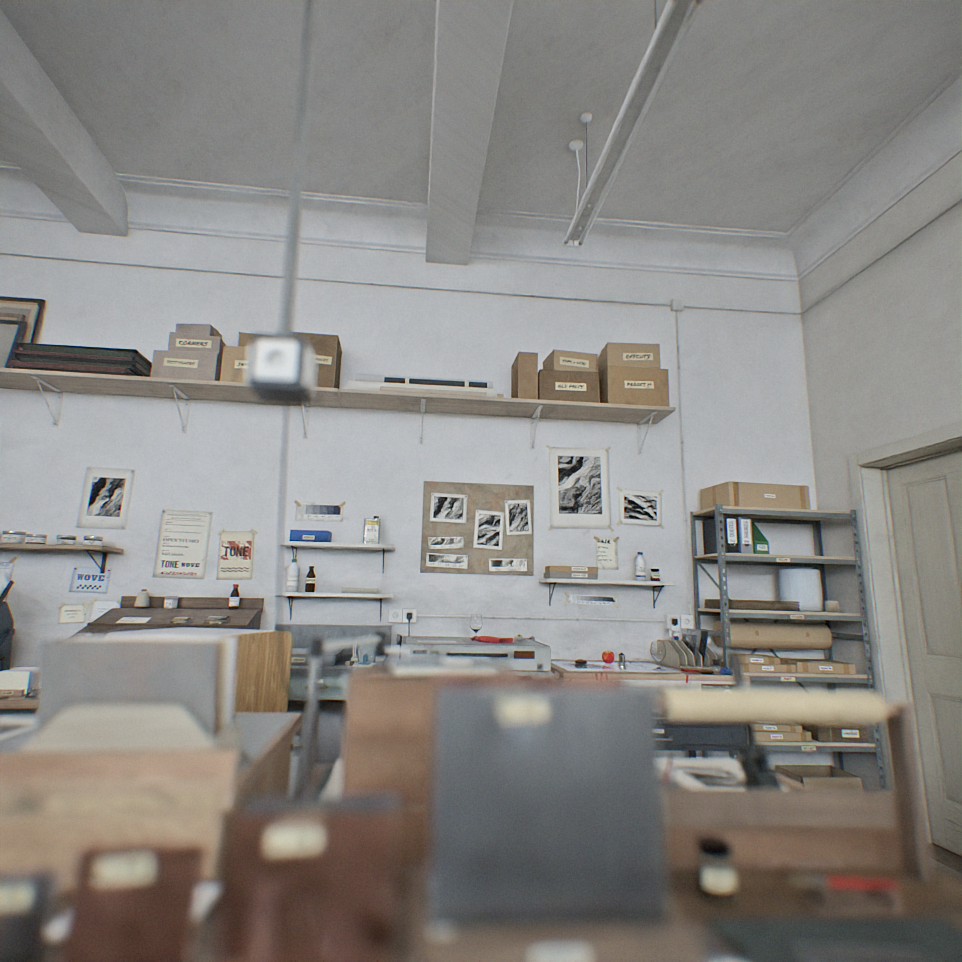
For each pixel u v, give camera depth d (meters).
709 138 3.564
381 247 4.334
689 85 3.208
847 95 3.265
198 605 3.737
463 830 0.780
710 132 3.519
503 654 3.150
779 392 4.460
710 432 4.344
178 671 1.274
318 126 3.538
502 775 0.799
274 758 1.680
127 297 4.086
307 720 1.337
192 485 3.900
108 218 3.964
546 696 0.828
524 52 3.034
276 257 4.249
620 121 2.661
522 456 4.166
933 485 3.580
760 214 4.243
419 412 4.148
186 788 1.204
